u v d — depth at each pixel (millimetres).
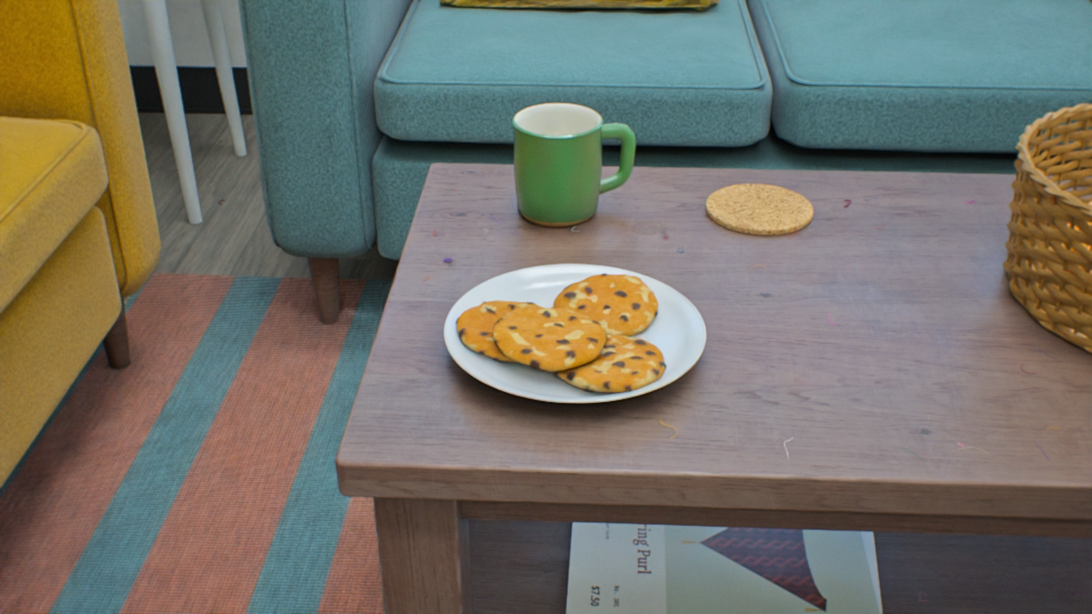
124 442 1540
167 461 1506
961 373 901
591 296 961
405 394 878
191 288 1884
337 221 1629
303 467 1496
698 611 1075
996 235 1096
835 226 1112
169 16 2437
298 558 1354
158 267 1953
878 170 1578
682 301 956
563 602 1099
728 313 977
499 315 932
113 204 1500
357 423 847
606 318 937
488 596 1106
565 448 822
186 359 1708
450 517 853
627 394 844
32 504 1435
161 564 1346
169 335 1764
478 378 860
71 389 1644
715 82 1516
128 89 1499
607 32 1653
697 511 865
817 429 841
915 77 1504
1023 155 957
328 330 1775
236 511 1424
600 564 1128
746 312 978
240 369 1686
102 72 1431
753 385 888
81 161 1346
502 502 870
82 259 1424
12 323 1259
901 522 861
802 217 1115
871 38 1586
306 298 1857
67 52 1395
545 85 1517
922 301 993
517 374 886
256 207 2145
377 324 1790
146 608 1286
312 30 1496
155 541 1379
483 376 866
